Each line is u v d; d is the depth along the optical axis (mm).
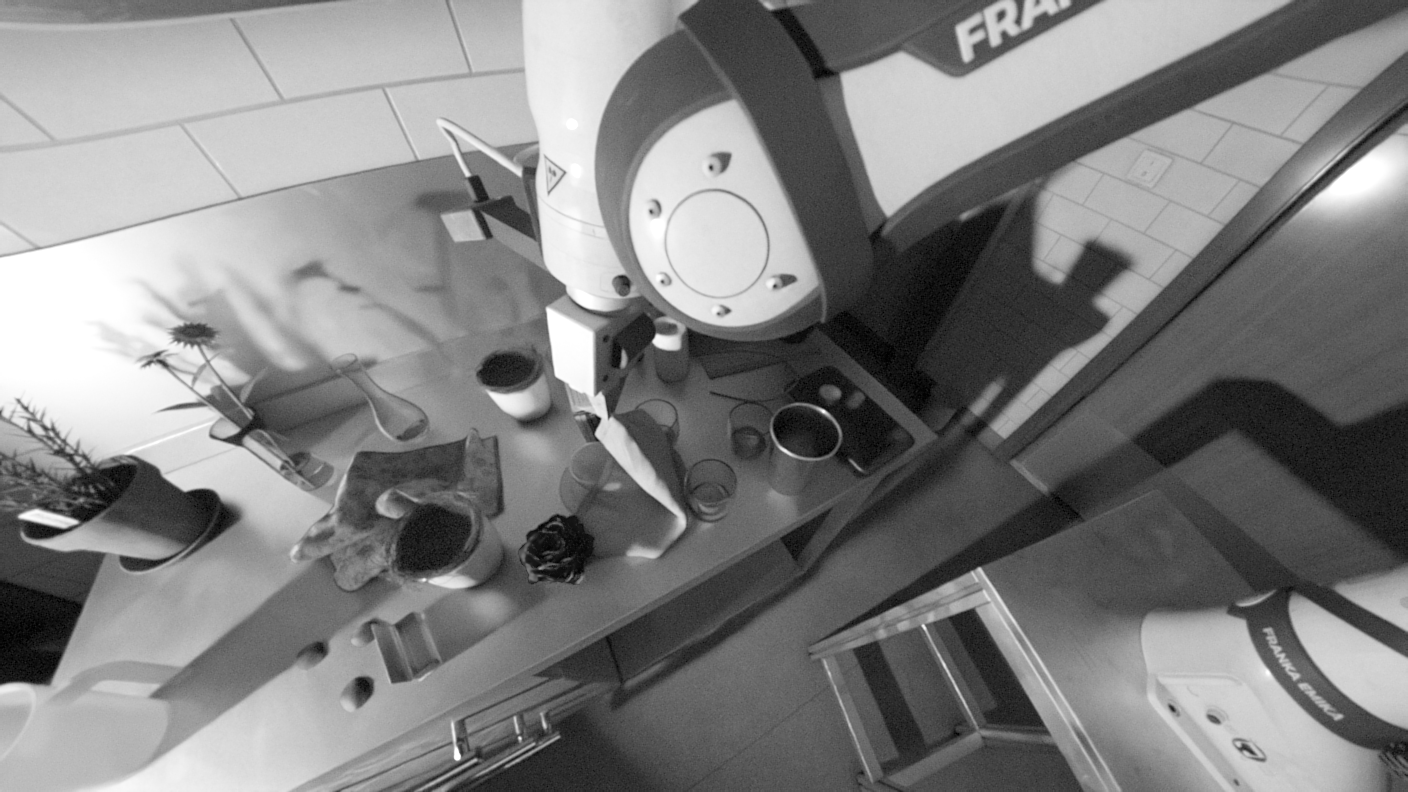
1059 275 1199
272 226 398
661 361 613
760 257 105
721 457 553
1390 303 644
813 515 524
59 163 283
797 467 434
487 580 433
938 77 77
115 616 378
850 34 74
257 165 360
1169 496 1165
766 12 76
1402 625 206
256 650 371
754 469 541
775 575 1231
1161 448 1146
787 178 88
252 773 308
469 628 400
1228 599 408
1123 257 1027
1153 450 1168
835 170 88
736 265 107
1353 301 687
